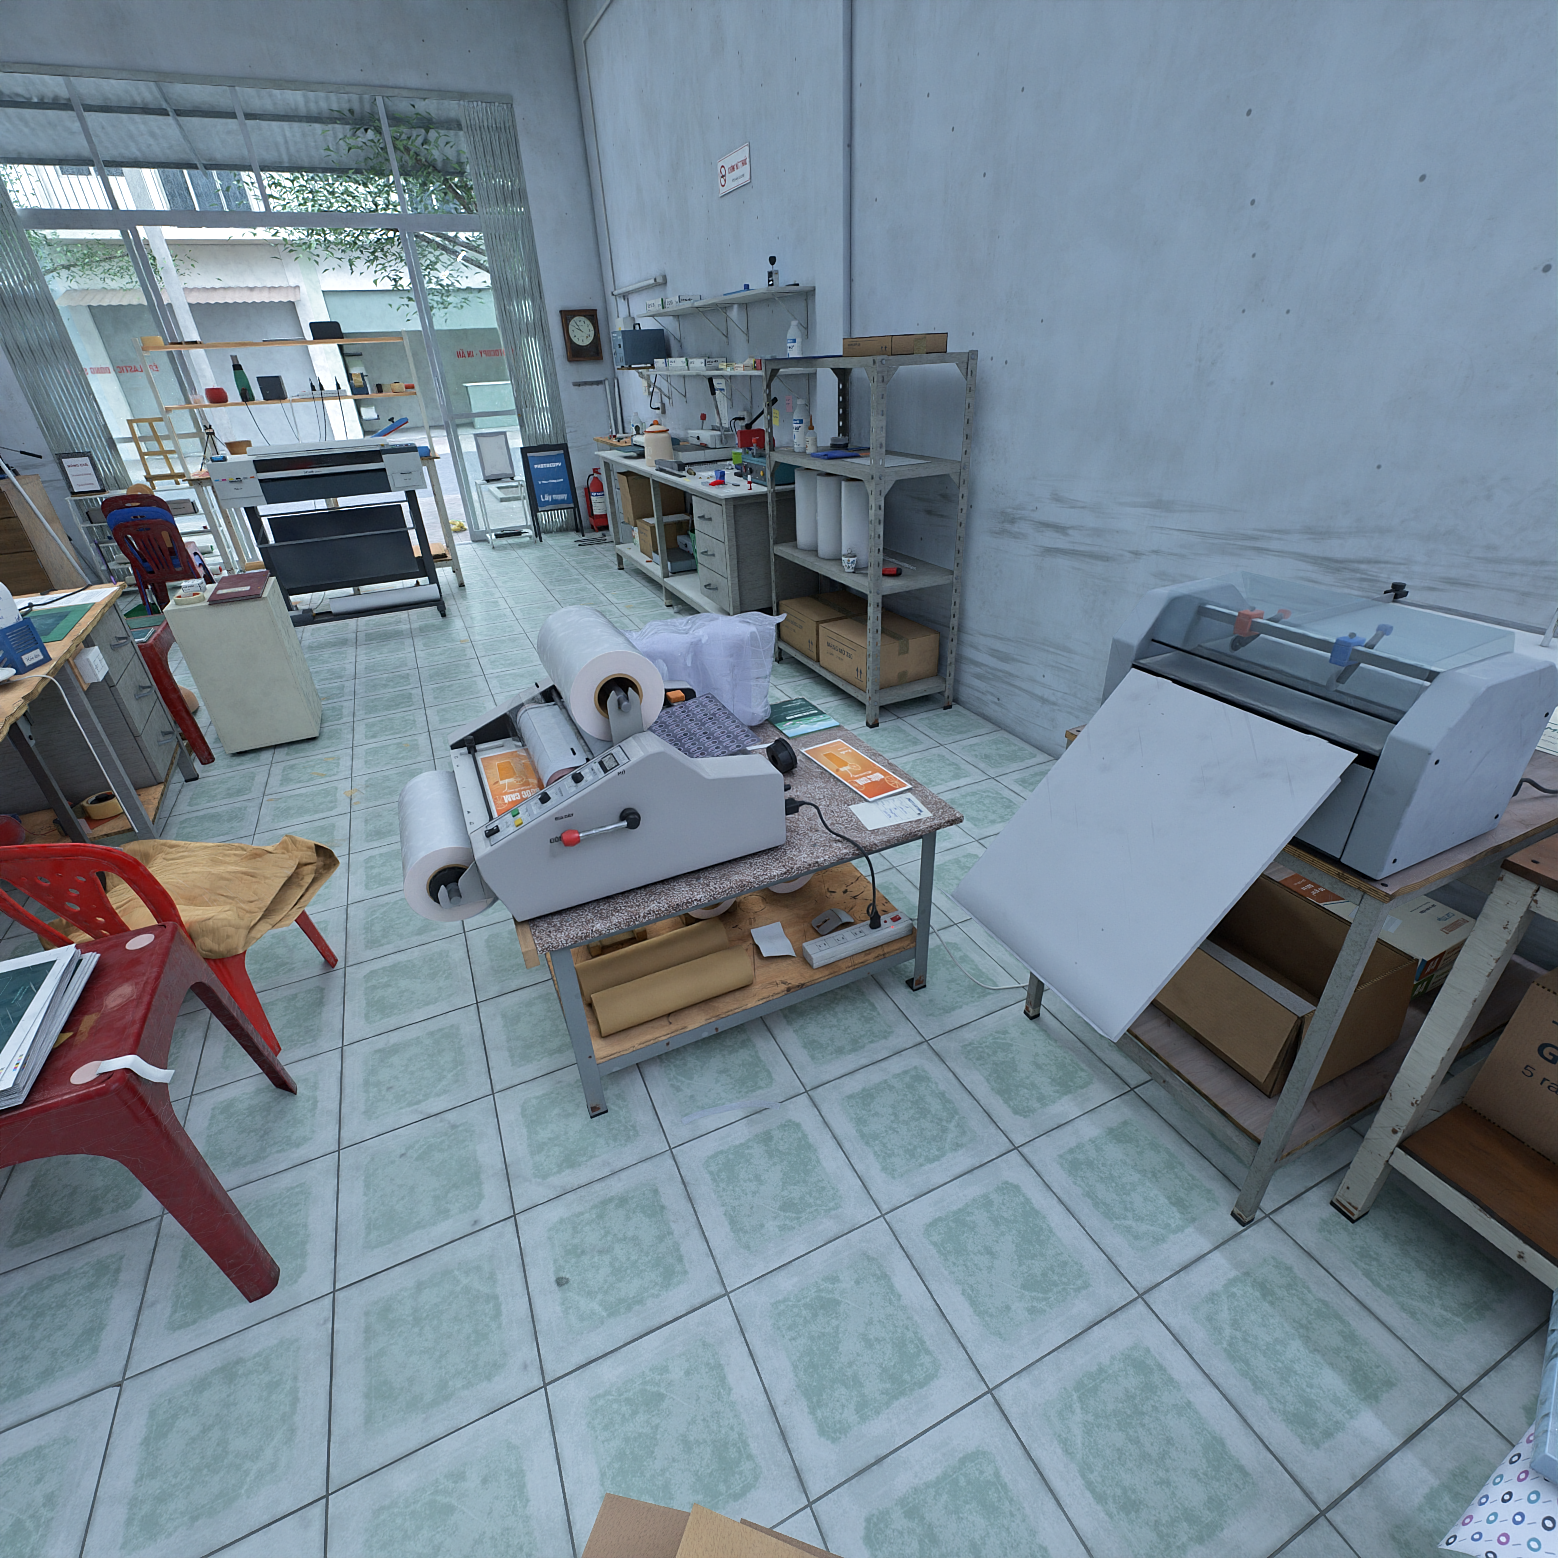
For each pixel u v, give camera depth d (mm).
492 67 5537
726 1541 740
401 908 2242
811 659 3544
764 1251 1341
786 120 3422
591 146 5830
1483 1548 615
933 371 2945
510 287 6137
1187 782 1082
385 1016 1870
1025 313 2476
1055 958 1104
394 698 3683
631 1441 1114
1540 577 1495
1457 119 1442
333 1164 1526
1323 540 1834
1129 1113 1546
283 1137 1585
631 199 5351
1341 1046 1341
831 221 3235
